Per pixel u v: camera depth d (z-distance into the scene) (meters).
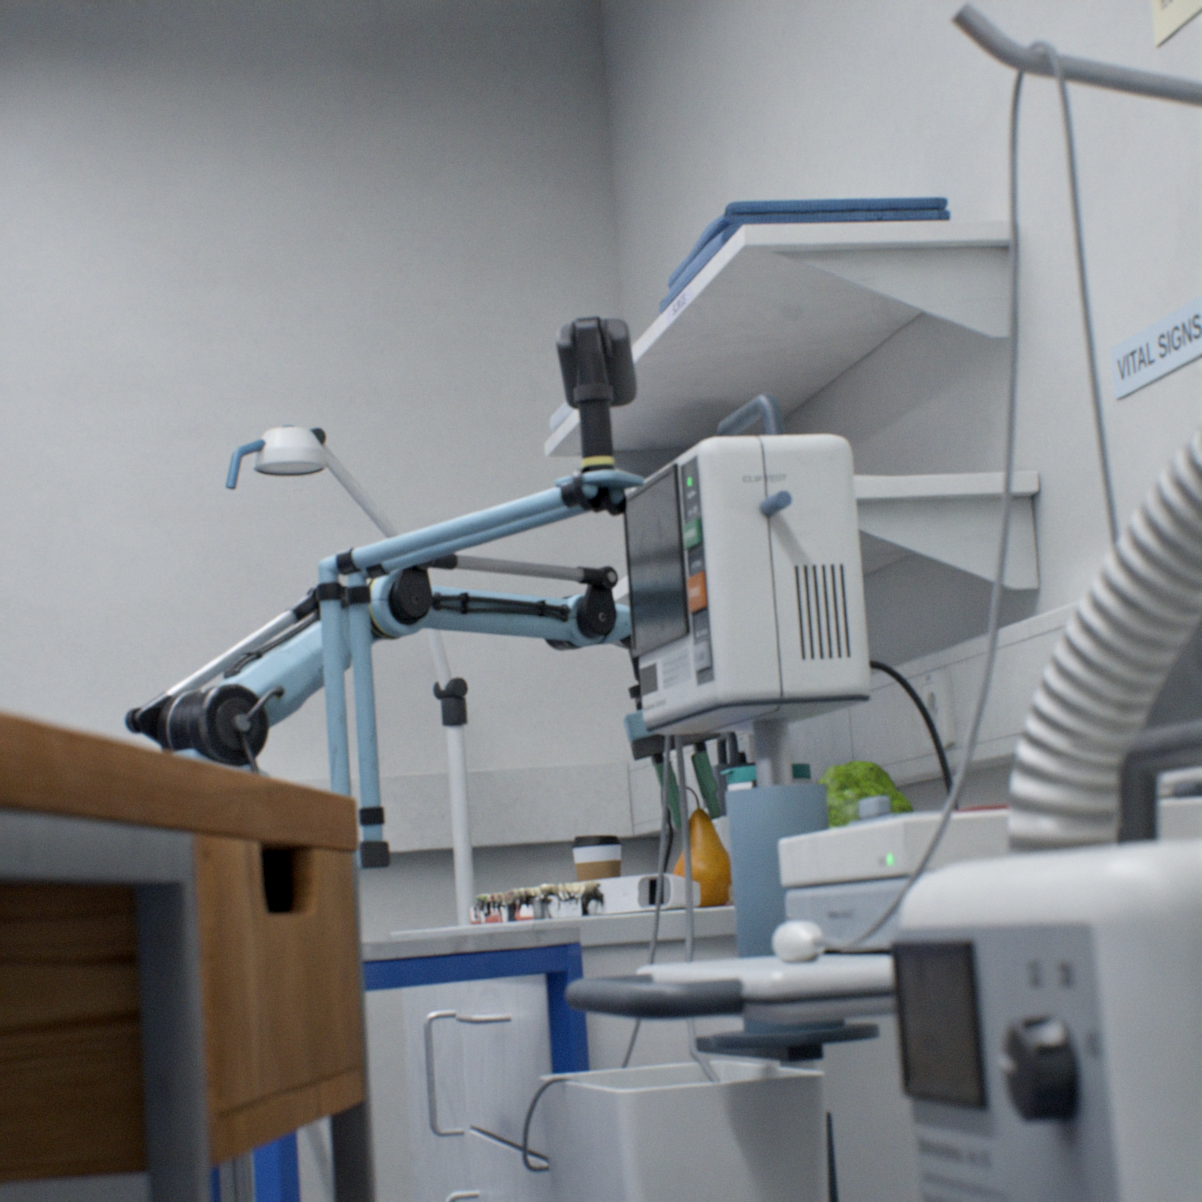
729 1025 2.646
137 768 1.128
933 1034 1.205
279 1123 1.361
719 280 2.898
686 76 4.218
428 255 4.701
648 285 4.549
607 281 4.759
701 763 2.874
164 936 1.193
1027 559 2.798
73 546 4.515
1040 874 1.094
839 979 1.510
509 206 4.741
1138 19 2.494
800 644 2.232
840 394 3.474
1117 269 2.565
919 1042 1.226
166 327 4.593
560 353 2.346
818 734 3.425
